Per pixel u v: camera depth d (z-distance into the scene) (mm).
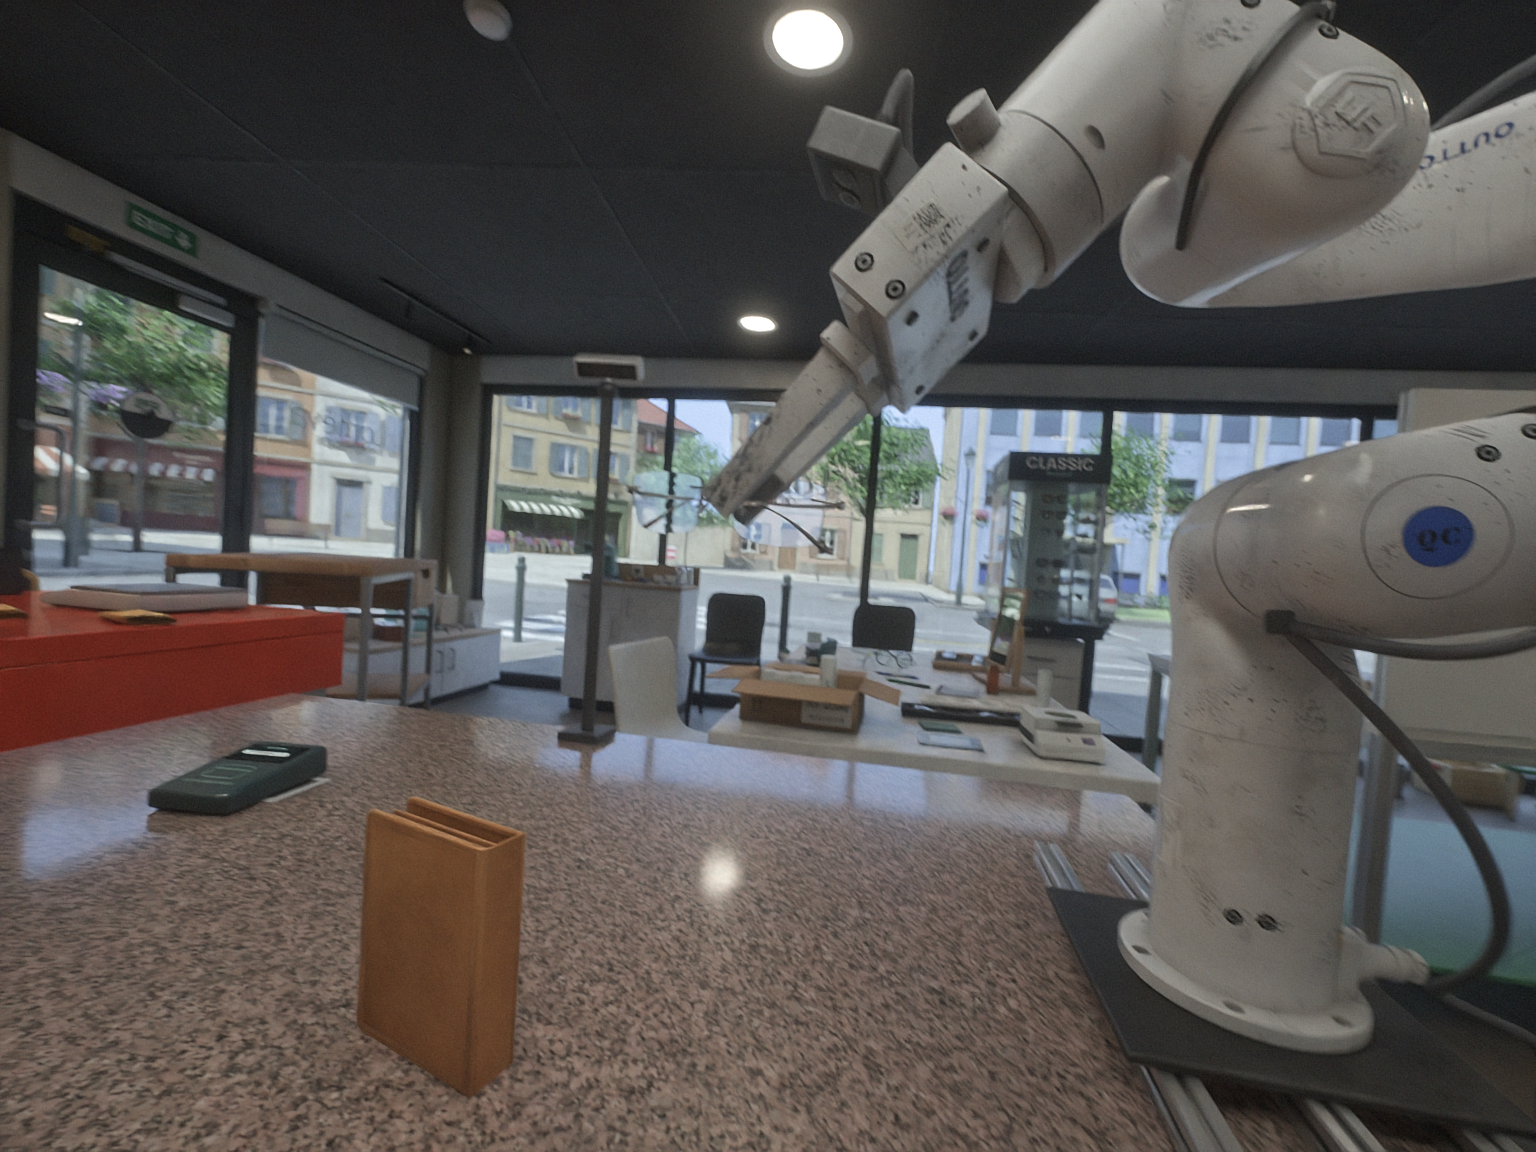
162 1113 288
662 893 506
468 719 964
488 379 4920
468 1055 307
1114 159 280
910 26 1699
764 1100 318
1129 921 441
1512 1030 365
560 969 406
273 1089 305
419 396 4719
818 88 1942
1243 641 379
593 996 383
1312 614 310
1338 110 251
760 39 1775
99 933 410
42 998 352
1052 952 462
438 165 2471
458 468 4978
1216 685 375
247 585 3540
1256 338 3596
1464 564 275
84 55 2016
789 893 519
